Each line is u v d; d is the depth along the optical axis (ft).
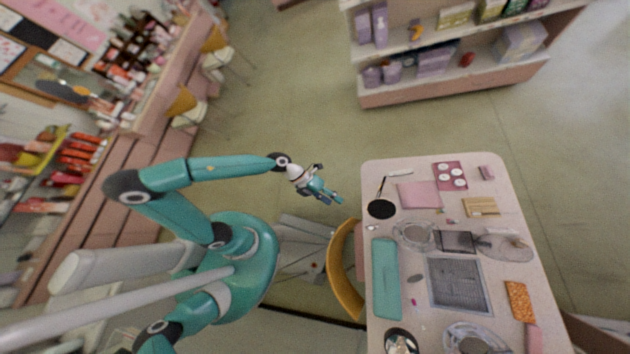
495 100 4.735
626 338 2.511
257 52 9.615
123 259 1.822
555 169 3.814
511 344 1.610
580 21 4.786
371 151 5.337
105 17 6.813
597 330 2.519
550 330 1.569
